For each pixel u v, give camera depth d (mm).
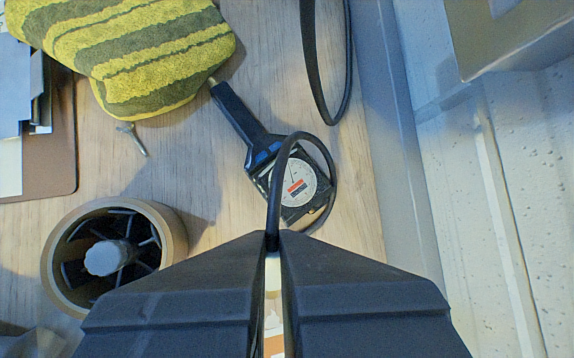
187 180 244
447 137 199
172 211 227
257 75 275
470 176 181
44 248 172
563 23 88
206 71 245
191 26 237
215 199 245
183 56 229
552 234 134
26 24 199
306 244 79
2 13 240
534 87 137
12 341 177
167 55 221
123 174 235
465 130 183
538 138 137
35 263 212
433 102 213
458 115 188
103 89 237
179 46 228
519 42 101
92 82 241
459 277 197
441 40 197
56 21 198
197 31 238
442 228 211
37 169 222
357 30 290
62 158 227
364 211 267
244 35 281
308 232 246
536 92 137
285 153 137
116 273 215
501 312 165
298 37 292
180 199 240
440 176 209
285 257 69
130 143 241
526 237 146
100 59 195
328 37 298
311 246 76
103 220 207
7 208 216
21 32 205
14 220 215
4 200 214
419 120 236
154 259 218
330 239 256
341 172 271
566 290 129
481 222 175
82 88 243
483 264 176
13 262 210
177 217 225
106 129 240
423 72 219
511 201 153
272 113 270
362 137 282
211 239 238
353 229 262
